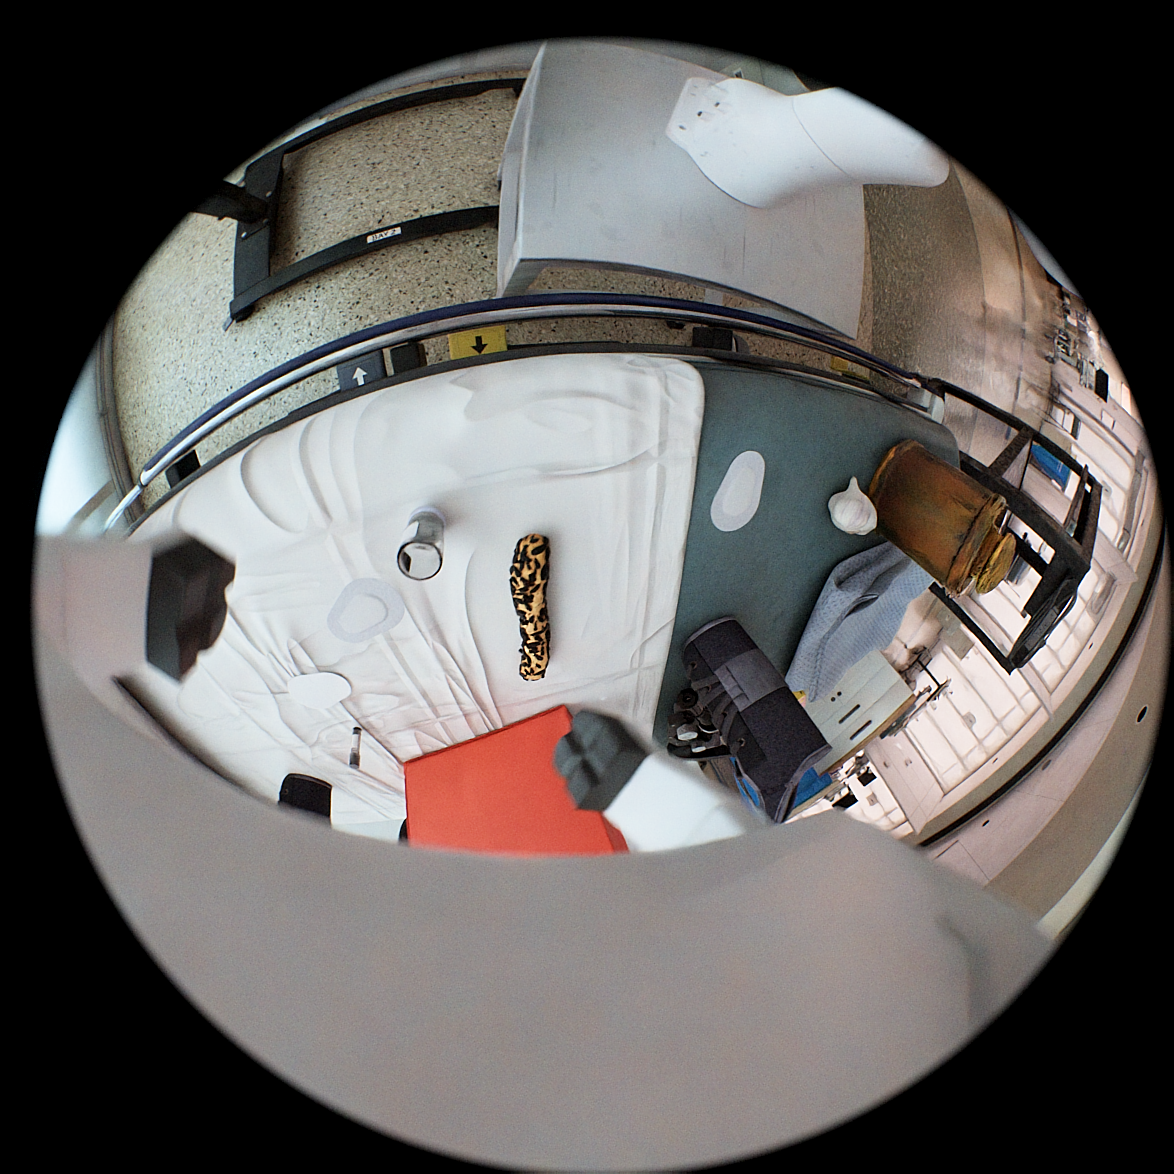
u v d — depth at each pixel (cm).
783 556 37.4
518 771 36.2
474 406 18.2
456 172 27.3
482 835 31.5
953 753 419.2
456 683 33.4
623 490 25.6
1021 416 142.9
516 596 26.9
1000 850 141.7
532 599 26.6
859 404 27.8
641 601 34.2
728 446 25.9
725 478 27.8
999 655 64.2
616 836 33.1
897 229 40.4
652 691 46.4
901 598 51.4
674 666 44.4
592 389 19.8
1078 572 25.2
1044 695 209.8
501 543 25.3
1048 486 172.1
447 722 37.2
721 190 15.7
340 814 46.9
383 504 20.0
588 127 8.9
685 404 22.0
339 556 20.9
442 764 38.6
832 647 51.6
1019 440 46.4
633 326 67.7
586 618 33.3
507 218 31.6
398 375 25.0
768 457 27.7
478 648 31.3
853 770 554.6
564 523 25.9
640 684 44.2
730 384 23.4
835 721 174.5
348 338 19.4
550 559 27.7
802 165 7.6
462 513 22.7
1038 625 44.3
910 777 448.5
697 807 6.2
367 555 21.8
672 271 22.6
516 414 19.3
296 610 21.8
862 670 170.4
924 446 32.9
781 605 44.2
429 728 37.0
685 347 31.6
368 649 27.0
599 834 29.8
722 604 39.3
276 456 14.9
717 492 28.6
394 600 25.0
